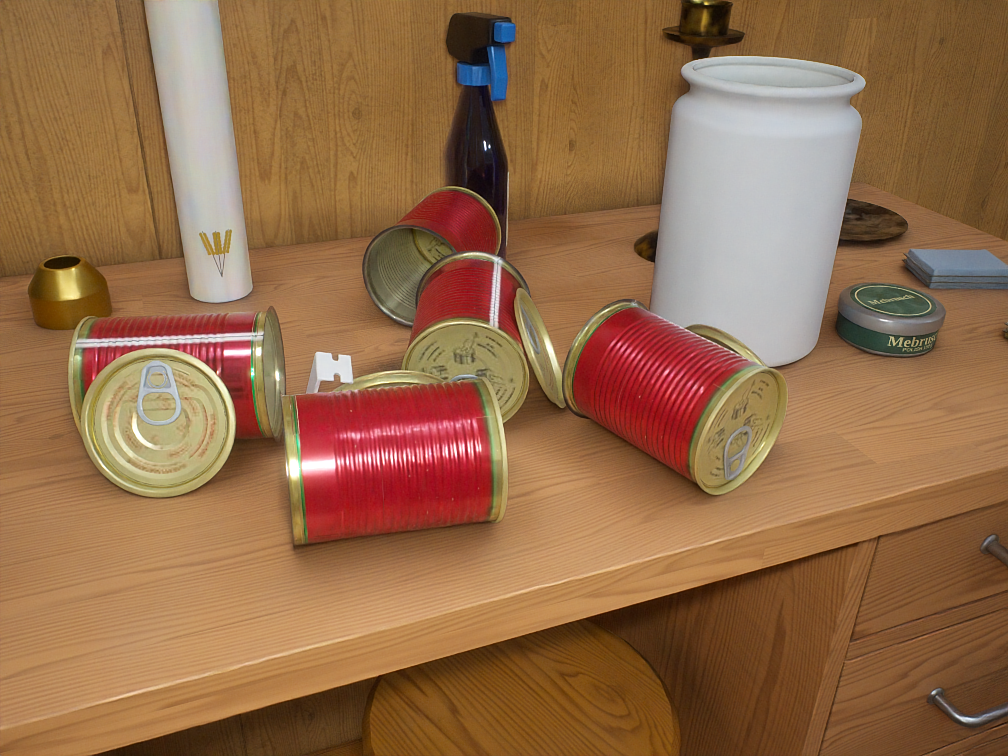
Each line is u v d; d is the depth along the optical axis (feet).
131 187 2.861
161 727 1.458
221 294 2.653
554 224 3.335
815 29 3.534
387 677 2.940
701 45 2.715
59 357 2.350
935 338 2.488
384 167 3.139
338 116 3.001
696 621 2.928
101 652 1.477
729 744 2.861
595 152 3.420
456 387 1.700
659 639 3.195
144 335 1.868
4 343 2.410
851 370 2.395
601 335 1.958
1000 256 3.160
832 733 2.514
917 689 2.580
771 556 1.851
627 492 1.896
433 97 3.091
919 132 3.971
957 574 2.377
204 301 2.667
